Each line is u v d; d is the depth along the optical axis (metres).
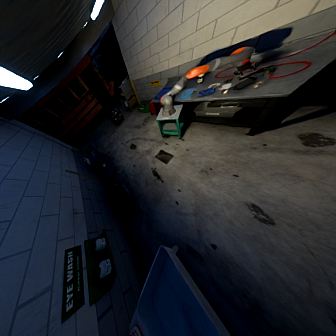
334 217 1.390
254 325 1.304
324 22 1.450
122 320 1.074
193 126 2.424
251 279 1.373
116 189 2.045
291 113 1.919
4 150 1.415
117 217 1.957
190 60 2.097
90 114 5.123
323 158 1.591
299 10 1.450
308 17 1.458
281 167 1.641
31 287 0.798
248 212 1.538
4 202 0.983
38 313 0.771
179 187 1.910
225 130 2.108
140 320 1.057
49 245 0.963
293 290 1.298
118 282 1.222
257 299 1.333
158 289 1.243
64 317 0.825
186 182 1.903
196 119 2.280
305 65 1.454
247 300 1.347
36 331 0.742
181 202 1.807
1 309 0.708
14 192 1.076
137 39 2.451
